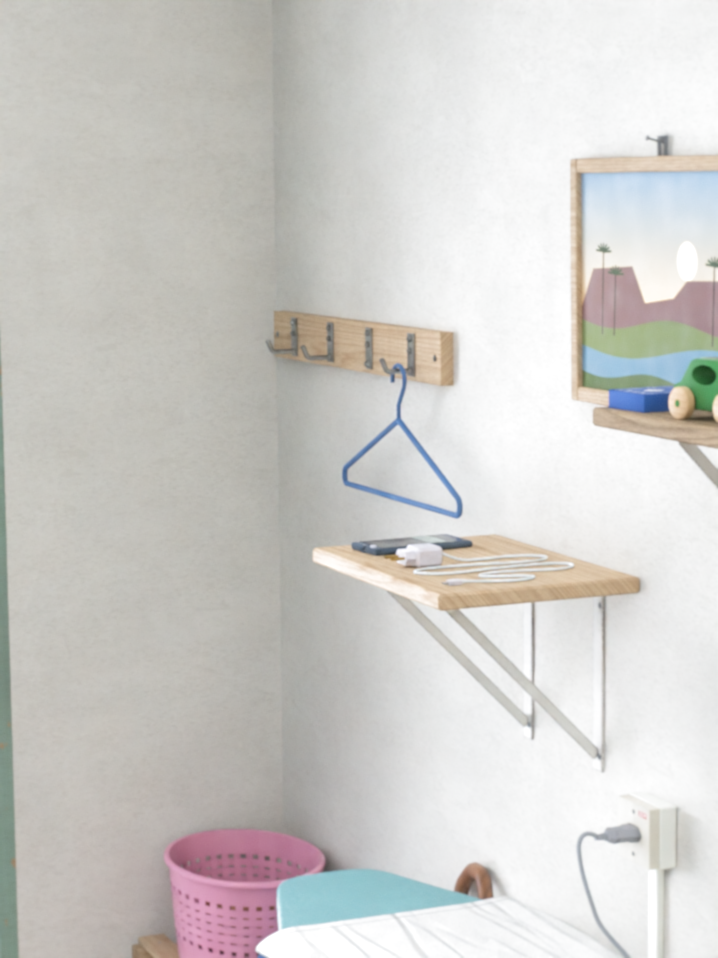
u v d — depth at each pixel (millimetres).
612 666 2878
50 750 3792
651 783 2807
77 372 3737
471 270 3176
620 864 2890
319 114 3638
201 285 3804
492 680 3192
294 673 3882
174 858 3805
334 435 3660
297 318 3721
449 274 3240
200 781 3903
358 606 3612
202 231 3794
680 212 2647
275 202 3834
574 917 3011
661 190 2682
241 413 3857
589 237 2846
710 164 2568
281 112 3785
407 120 3338
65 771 3807
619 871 2893
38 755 3785
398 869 3529
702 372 2297
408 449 3403
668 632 2748
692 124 2632
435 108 3250
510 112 3042
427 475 3348
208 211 3794
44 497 3739
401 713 3484
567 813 3012
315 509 3752
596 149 2838
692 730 2711
